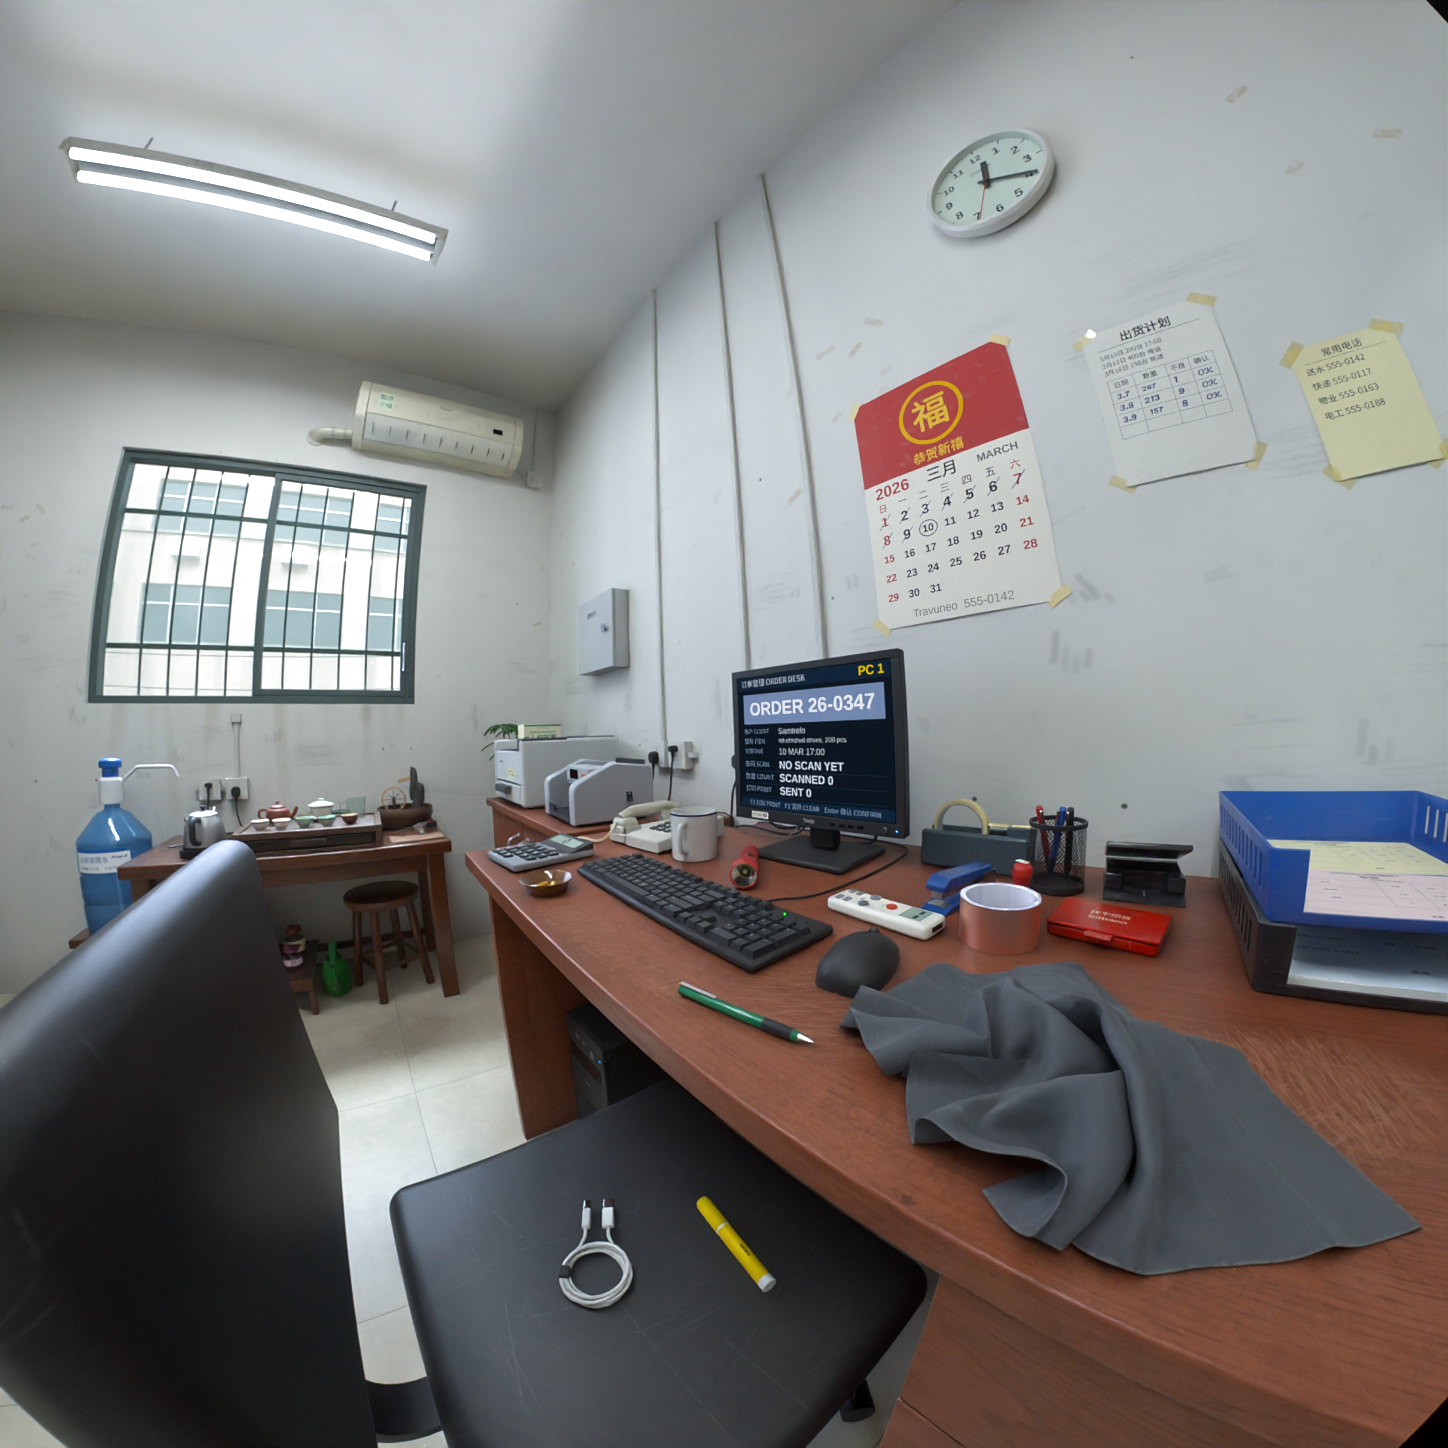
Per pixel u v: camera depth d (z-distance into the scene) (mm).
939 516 809
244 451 1480
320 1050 1075
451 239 1251
